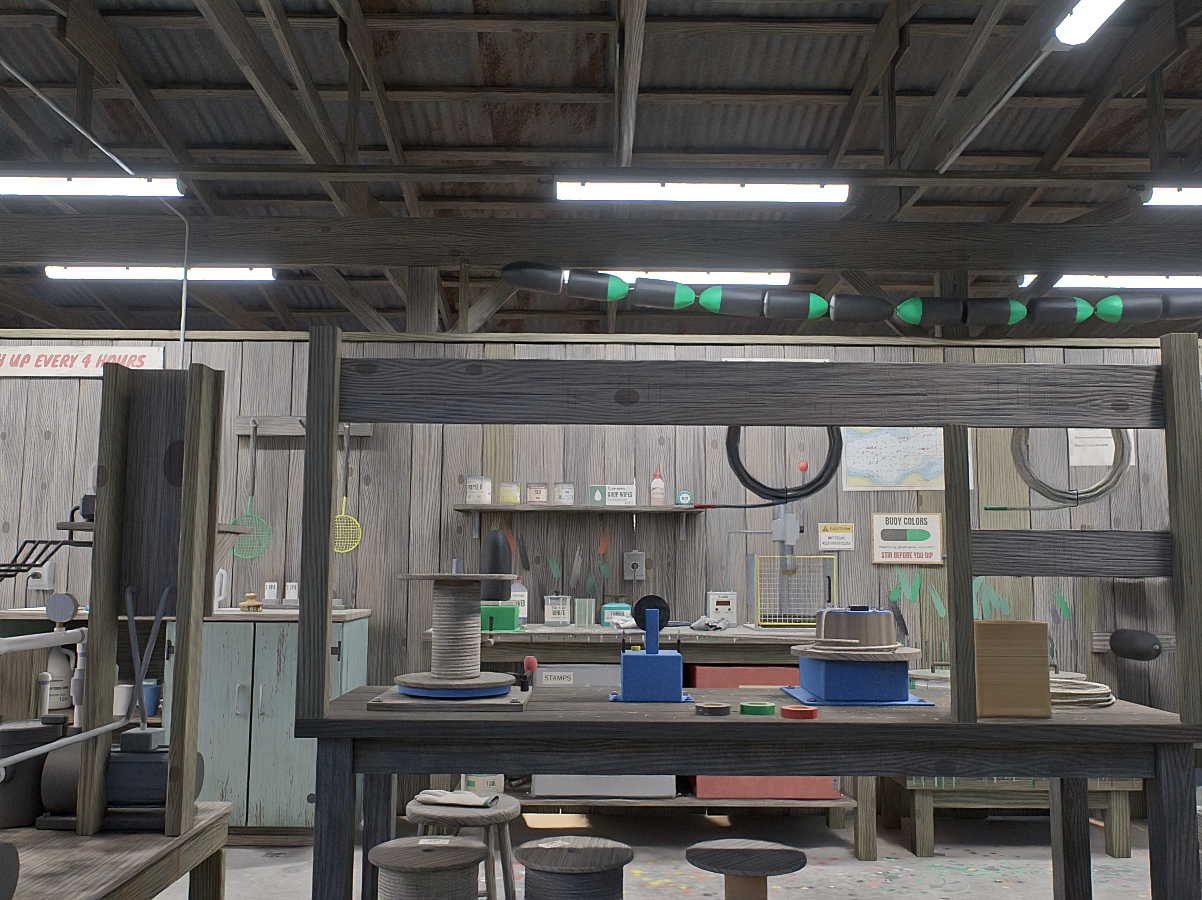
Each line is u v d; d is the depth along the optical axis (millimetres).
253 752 4214
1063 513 4852
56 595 2608
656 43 5495
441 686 2334
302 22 5278
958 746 2222
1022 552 2260
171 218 4996
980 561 2257
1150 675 4775
